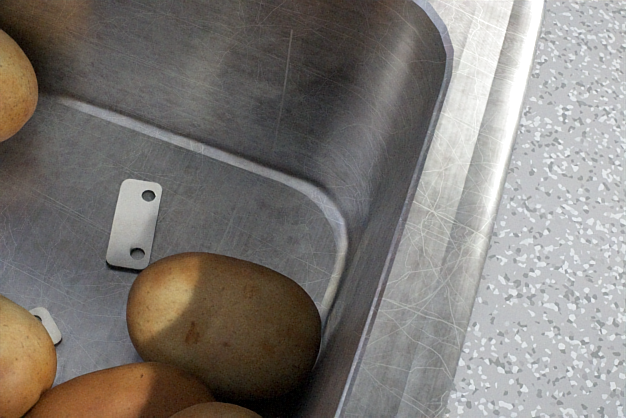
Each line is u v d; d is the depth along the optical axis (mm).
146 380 520
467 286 446
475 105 501
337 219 660
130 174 655
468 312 440
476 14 533
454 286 445
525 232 470
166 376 527
